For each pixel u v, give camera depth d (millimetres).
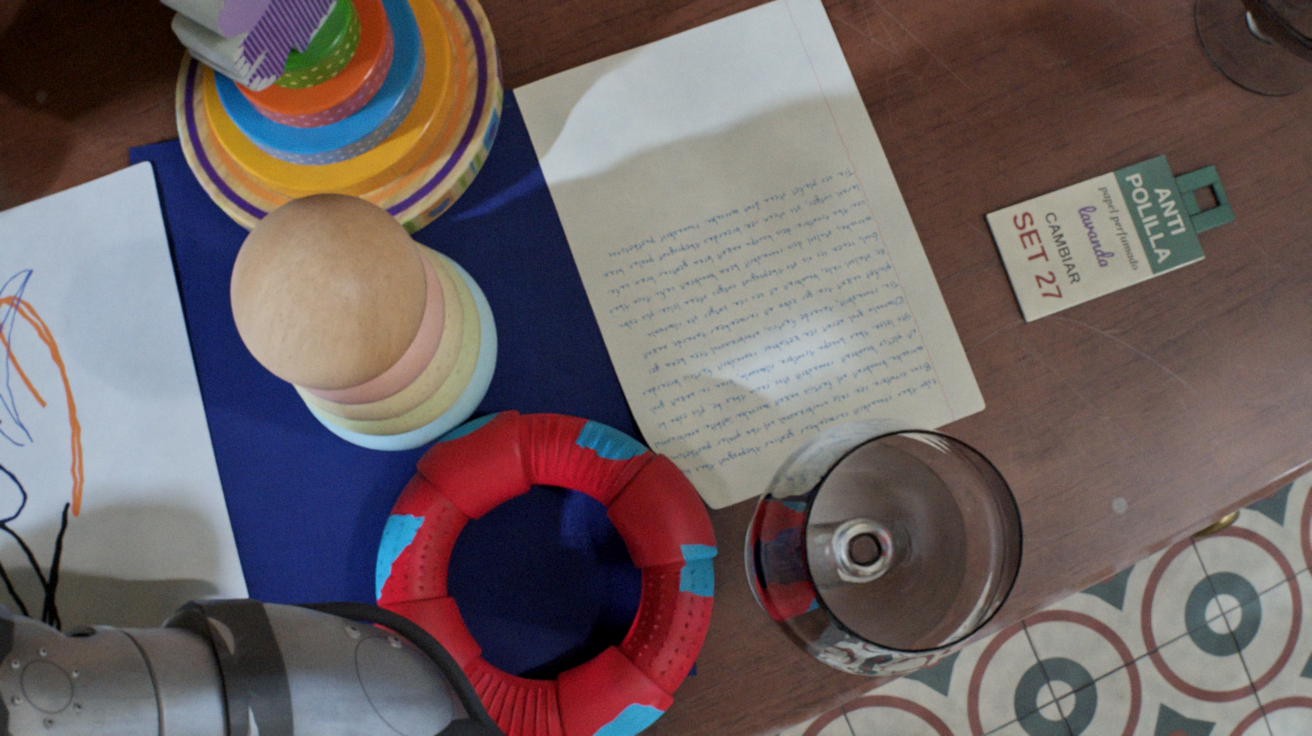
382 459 684
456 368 635
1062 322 691
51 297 699
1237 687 1513
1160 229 692
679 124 705
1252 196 698
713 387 689
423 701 523
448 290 613
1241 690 1513
